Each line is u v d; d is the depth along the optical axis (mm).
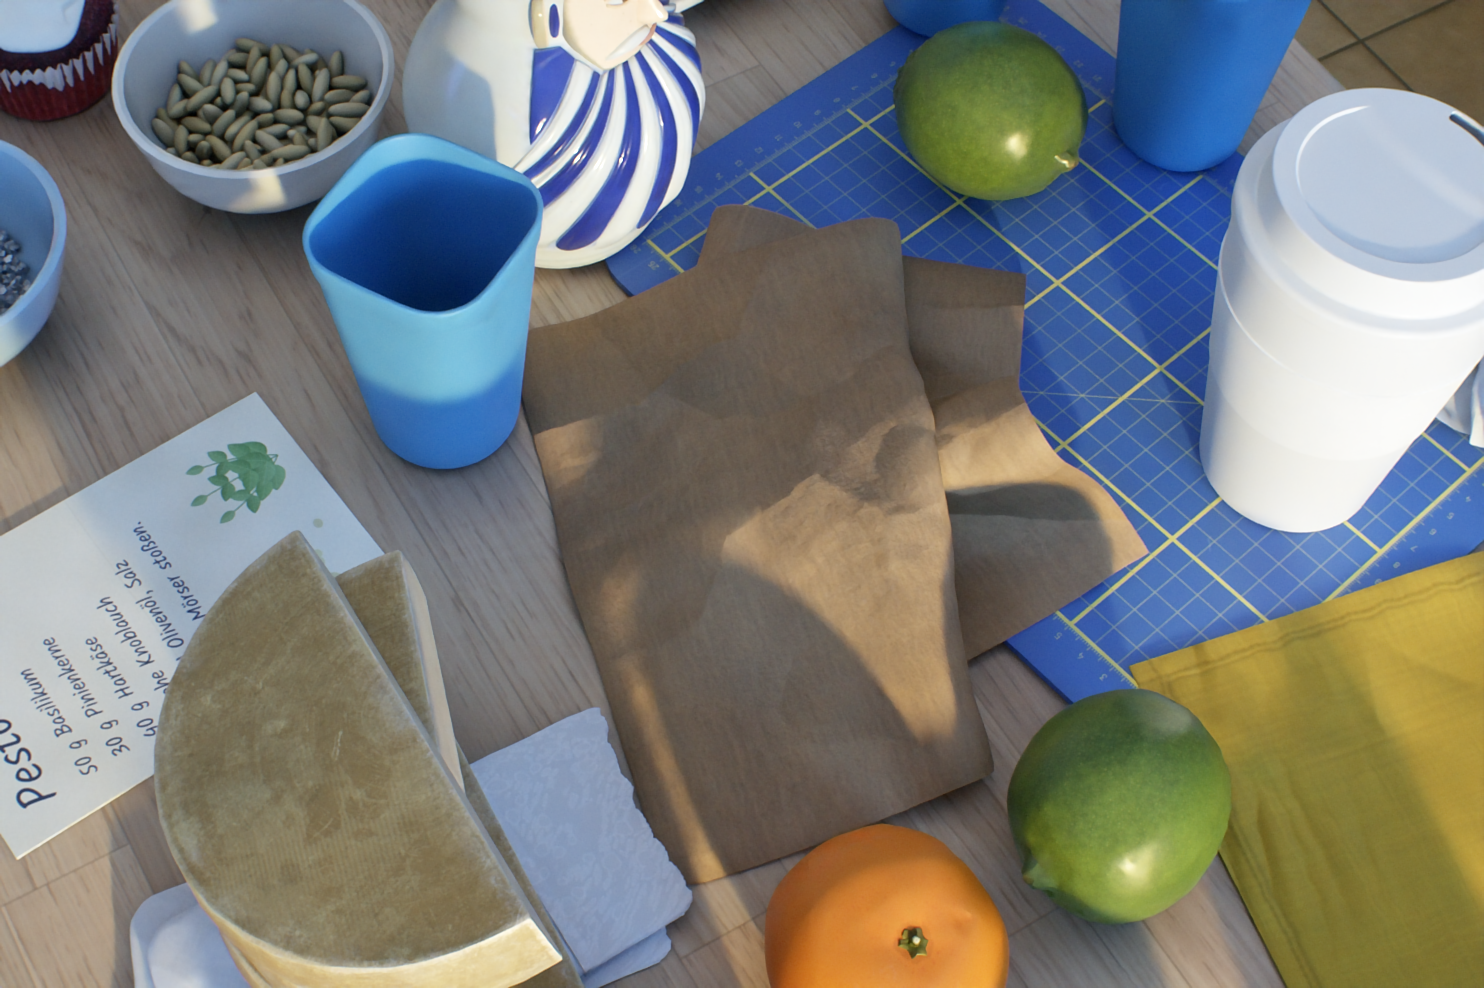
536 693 691
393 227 709
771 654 678
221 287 776
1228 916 657
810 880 610
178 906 640
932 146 776
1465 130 645
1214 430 717
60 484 727
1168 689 695
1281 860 667
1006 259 793
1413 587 719
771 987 617
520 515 727
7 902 644
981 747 668
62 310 768
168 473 730
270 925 518
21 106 809
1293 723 690
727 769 669
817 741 670
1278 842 670
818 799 665
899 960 597
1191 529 731
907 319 738
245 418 744
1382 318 622
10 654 689
